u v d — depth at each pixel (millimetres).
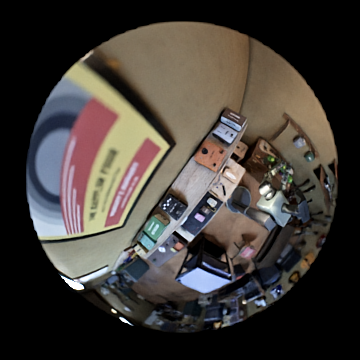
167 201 443
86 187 106
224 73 186
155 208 509
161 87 122
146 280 1881
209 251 1461
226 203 1492
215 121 457
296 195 236
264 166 931
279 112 403
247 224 1492
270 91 292
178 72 110
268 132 777
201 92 211
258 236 1330
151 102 136
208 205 1065
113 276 847
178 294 1433
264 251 1046
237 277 863
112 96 66
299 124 245
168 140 237
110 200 179
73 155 63
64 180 57
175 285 1586
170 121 216
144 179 258
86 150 81
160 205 502
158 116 176
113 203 193
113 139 115
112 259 399
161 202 503
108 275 746
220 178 1101
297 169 630
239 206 1049
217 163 407
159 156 252
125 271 1253
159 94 134
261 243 1248
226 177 1025
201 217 1030
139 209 369
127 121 116
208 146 430
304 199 152
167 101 162
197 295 1259
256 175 1322
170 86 133
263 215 495
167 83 122
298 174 648
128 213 278
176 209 434
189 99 203
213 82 202
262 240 1260
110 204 184
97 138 89
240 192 1437
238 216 1592
